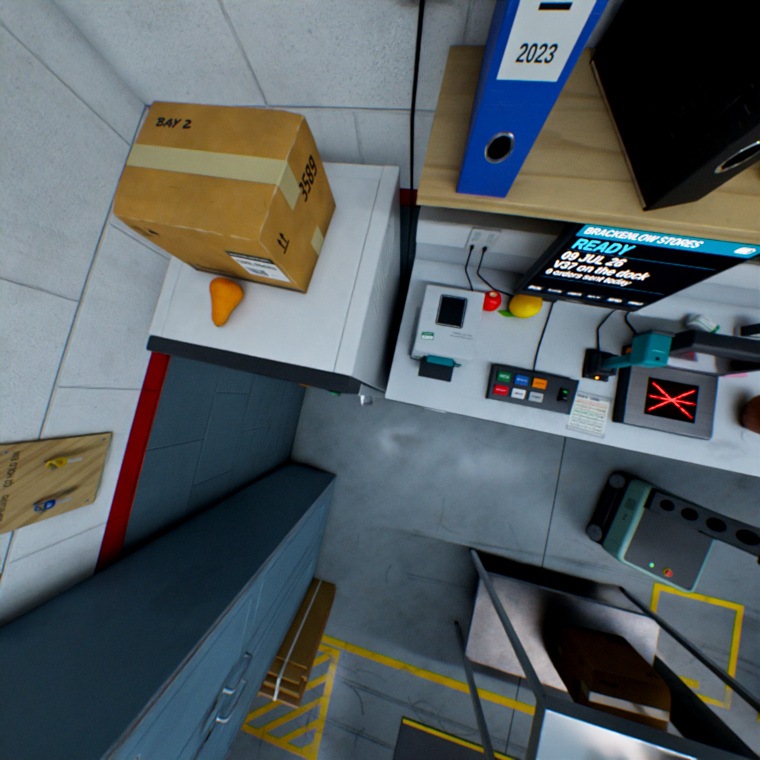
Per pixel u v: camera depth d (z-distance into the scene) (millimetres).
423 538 1616
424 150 500
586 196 293
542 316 800
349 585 1644
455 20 315
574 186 296
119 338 569
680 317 747
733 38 189
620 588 1439
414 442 1684
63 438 496
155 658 466
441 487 1634
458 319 669
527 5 155
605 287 552
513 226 601
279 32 361
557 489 1543
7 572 453
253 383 1153
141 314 606
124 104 481
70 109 413
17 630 456
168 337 533
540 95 199
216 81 444
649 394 700
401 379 839
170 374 721
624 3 257
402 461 1682
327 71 399
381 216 496
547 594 1297
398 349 850
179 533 821
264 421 1323
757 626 1335
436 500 1629
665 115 243
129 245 548
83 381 517
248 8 341
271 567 853
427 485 1646
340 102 442
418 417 1697
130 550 698
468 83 328
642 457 1498
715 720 1048
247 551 813
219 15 354
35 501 469
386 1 311
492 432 1627
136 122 507
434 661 1531
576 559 1489
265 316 507
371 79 398
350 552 1665
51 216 421
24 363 427
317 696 1597
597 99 303
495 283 830
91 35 406
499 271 832
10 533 449
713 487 1432
